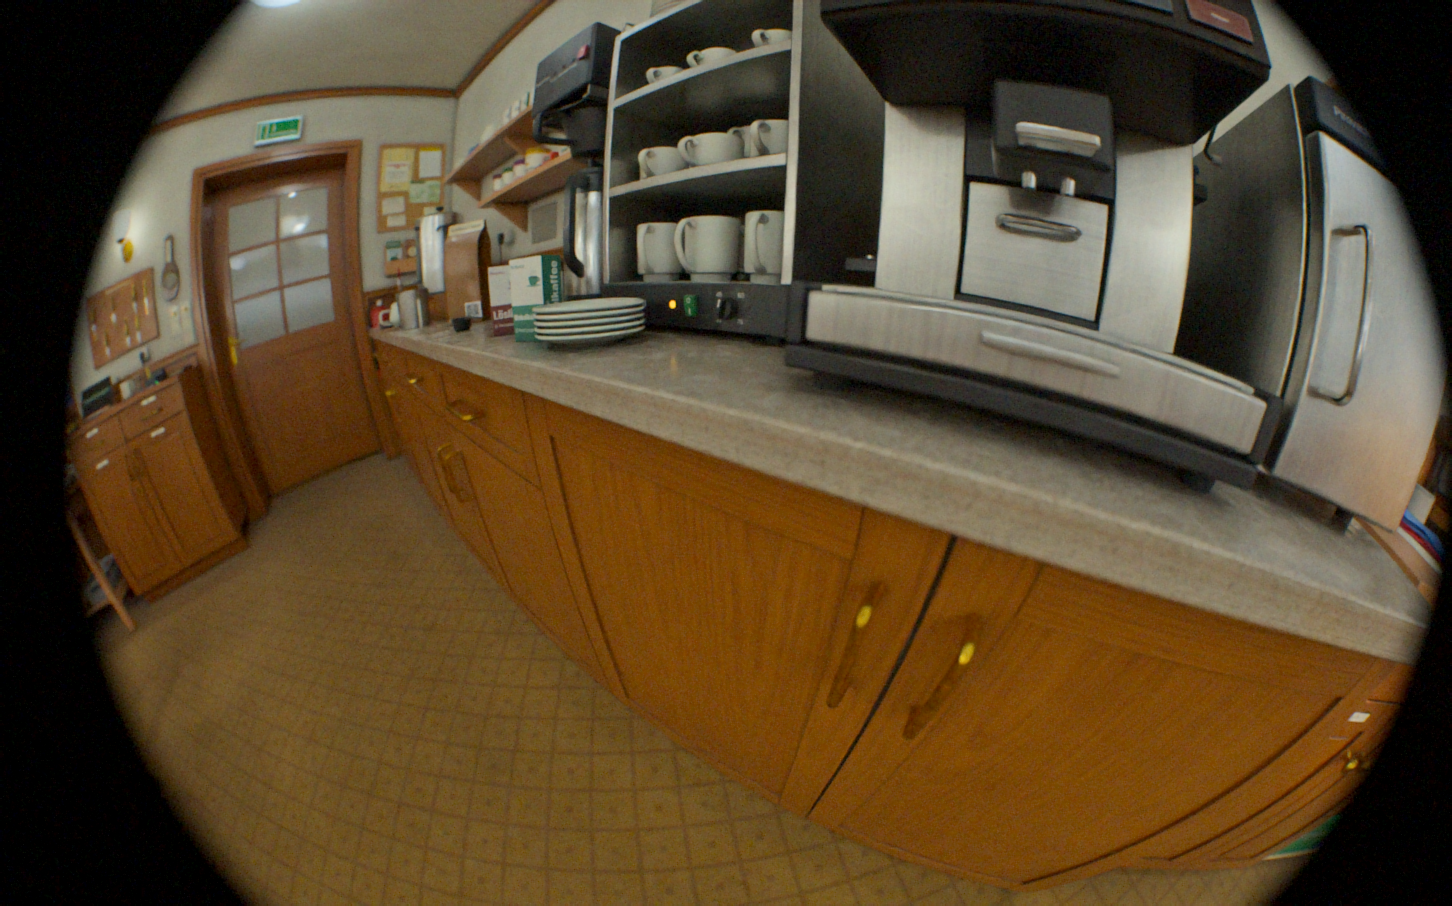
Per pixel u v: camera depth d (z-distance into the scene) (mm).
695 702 535
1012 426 246
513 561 815
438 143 1488
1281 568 83
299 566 968
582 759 688
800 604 322
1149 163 192
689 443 278
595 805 589
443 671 812
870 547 256
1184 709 147
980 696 252
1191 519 133
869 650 290
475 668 854
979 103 255
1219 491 161
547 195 1235
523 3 796
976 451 203
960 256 354
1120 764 187
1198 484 159
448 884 306
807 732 391
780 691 393
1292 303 105
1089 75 141
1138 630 162
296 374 1379
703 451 273
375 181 1283
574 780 634
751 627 372
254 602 702
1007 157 201
